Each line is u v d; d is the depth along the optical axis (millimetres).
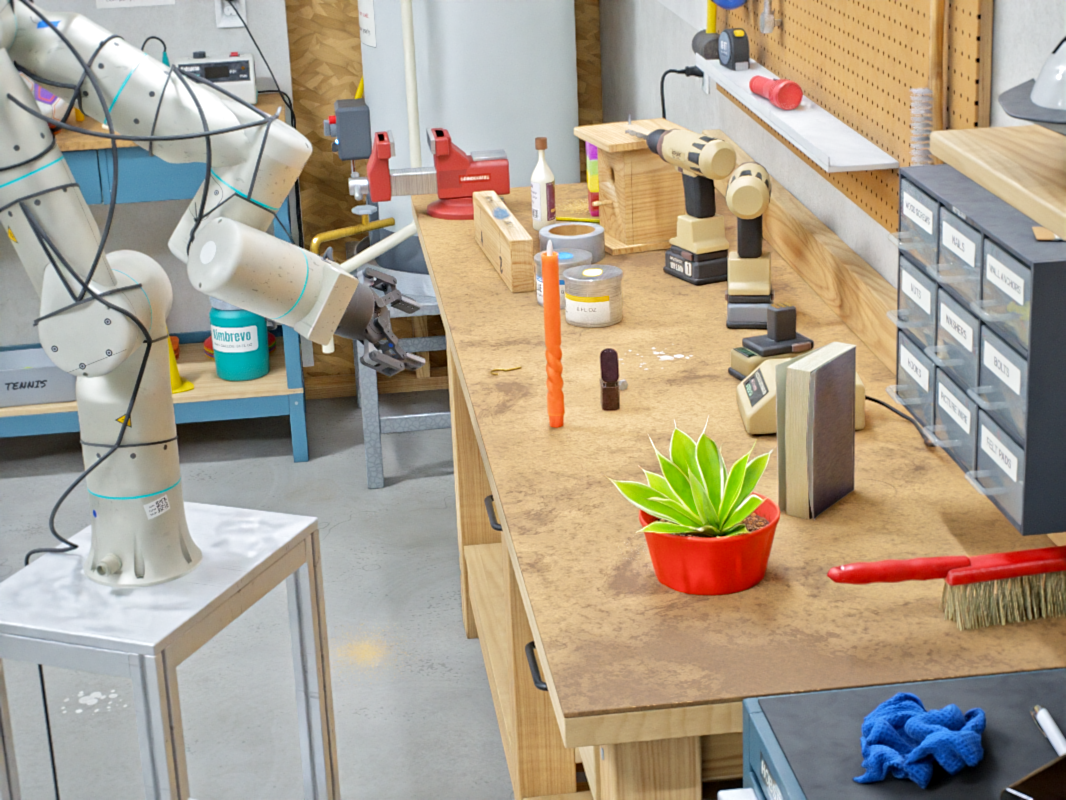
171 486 2699
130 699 3940
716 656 1988
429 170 3765
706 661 1979
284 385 5113
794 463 2297
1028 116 1484
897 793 1660
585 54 5507
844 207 3126
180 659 2585
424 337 5525
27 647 2602
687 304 3154
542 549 2259
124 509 2673
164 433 2672
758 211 2923
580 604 2117
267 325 5534
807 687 1918
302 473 5080
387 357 2666
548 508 2374
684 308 3134
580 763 3208
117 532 2685
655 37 4652
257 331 5132
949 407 2127
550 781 3109
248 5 5257
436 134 3748
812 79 3159
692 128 4296
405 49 4668
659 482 2180
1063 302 1863
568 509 2369
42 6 5196
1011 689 1824
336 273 2550
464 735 3743
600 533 2296
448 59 4723
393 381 5641
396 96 4811
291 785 3595
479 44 4712
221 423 5469
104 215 5385
